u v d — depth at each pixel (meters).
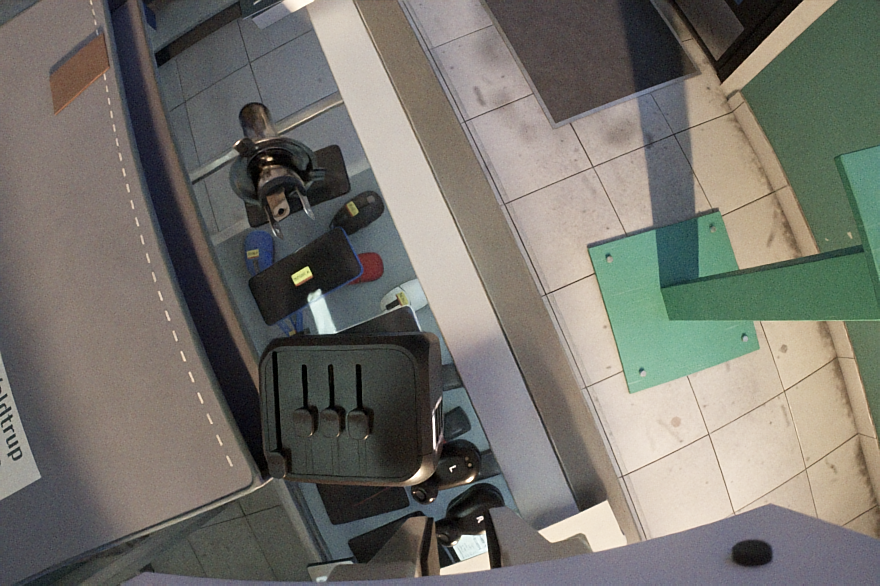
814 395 1.028
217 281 0.194
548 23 1.162
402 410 0.135
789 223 1.063
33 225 0.175
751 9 0.854
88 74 0.177
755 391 1.049
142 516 0.159
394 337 0.139
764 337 1.056
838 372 1.024
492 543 0.093
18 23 0.188
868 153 0.309
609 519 0.167
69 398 0.166
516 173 1.147
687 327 1.068
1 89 0.185
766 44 0.855
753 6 0.843
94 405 0.164
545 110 1.148
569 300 1.113
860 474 0.992
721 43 1.027
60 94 0.178
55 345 0.169
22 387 0.170
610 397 1.087
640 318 1.081
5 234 0.177
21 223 0.176
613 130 1.130
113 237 0.168
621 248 1.097
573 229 1.124
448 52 1.188
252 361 0.190
